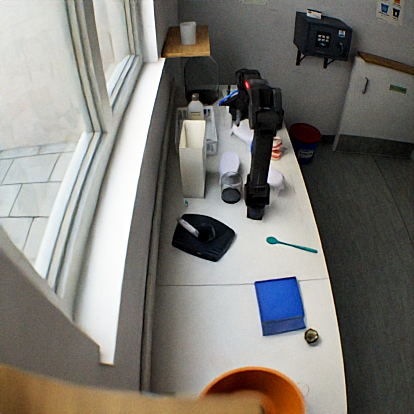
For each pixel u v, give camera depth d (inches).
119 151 28.77
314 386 27.27
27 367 8.65
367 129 96.95
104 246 21.90
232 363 29.85
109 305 18.91
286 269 37.18
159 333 32.25
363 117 93.31
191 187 43.29
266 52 84.00
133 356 25.09
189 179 42.13
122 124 31.71
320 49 71.89
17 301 9.02
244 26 77.58
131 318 25.83
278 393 25.03
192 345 31.33
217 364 29.83
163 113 50.22
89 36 20.33
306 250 38.63
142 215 32.99
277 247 39.31
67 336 12.80
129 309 25.41
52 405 5.14
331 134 107.26
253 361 29.88
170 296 35.25
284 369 29.00
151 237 37.40
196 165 40.12
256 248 39.32
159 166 45.98
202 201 44.56
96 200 24.54
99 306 18.83
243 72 37.09
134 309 27.23
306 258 38.06
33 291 10.31
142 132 30.59
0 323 7.66
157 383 28.37
